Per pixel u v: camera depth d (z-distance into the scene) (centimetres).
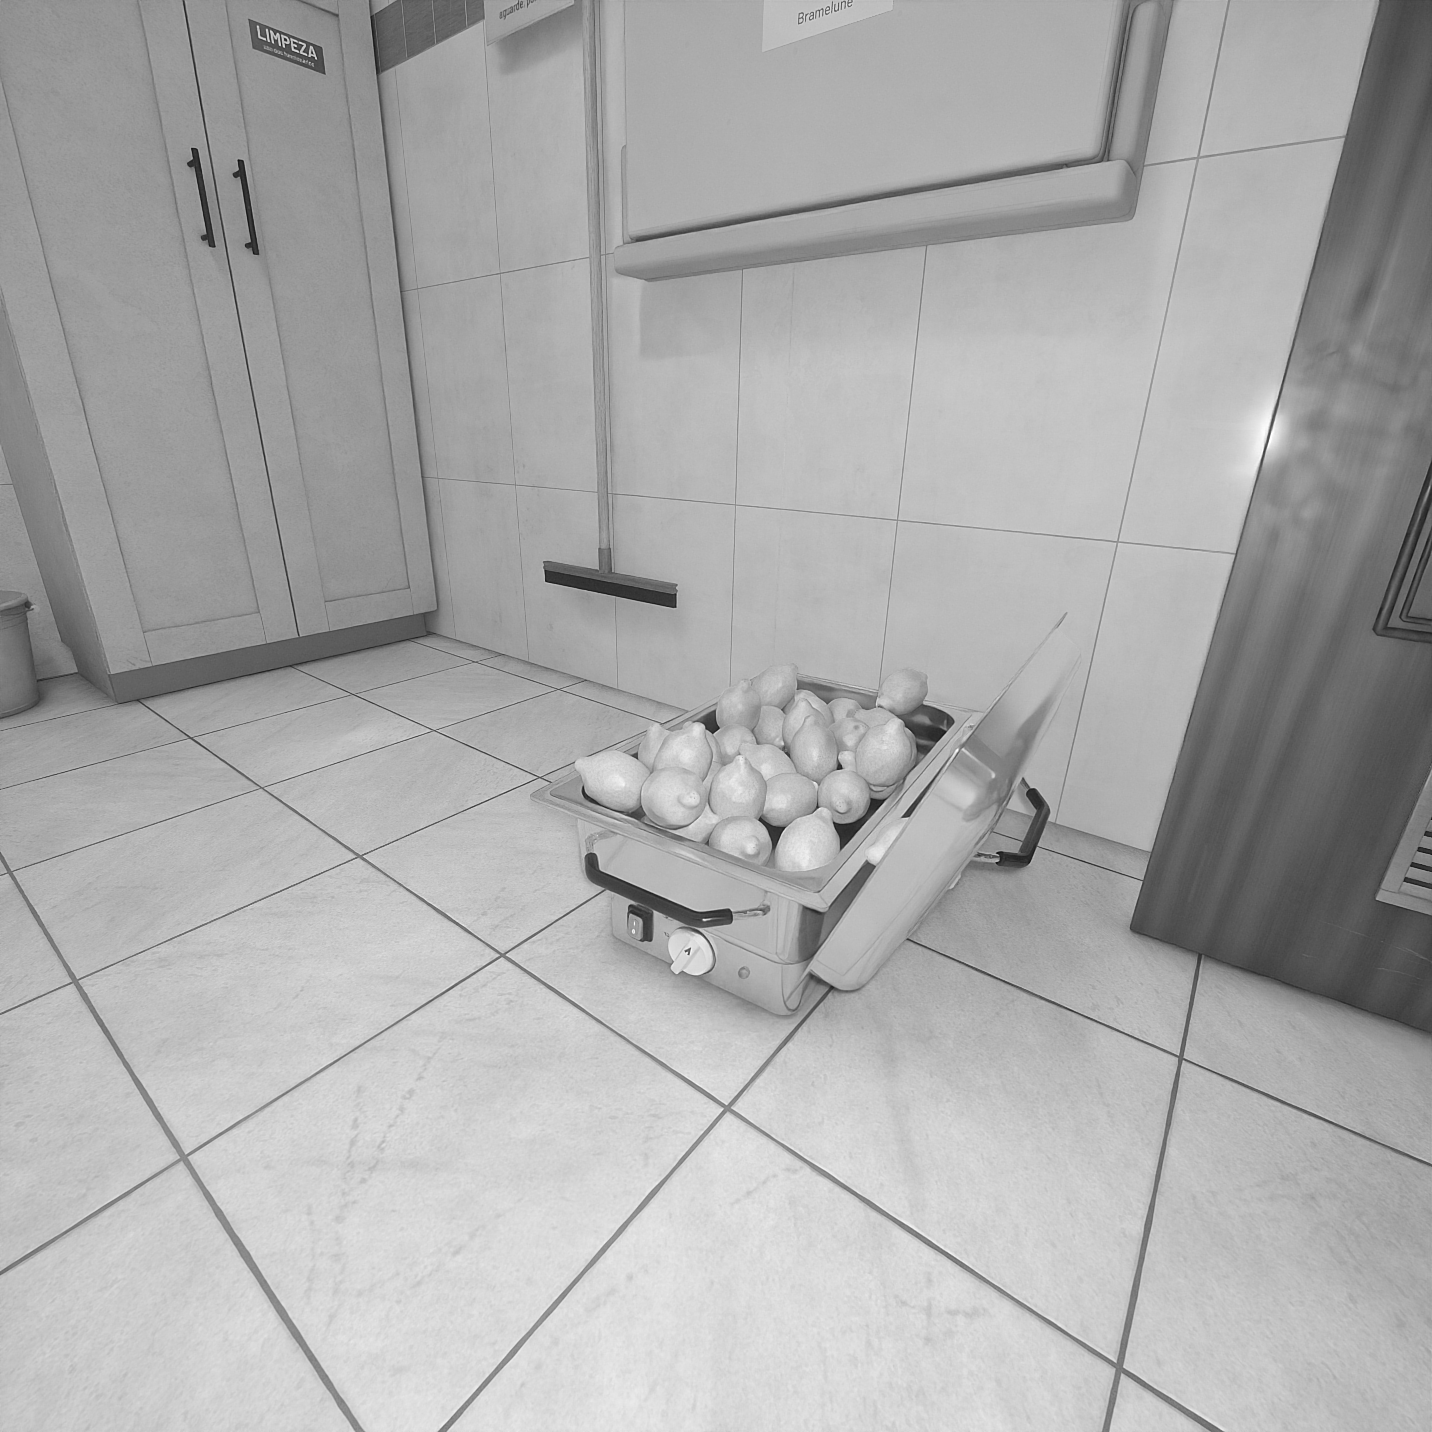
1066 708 109.1
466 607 199.4
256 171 146.9
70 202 126.0
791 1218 55.9
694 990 79.0
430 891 94.7
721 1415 44.2
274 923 87.7
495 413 169.5
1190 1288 51.3
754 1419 44.0
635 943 84.4
